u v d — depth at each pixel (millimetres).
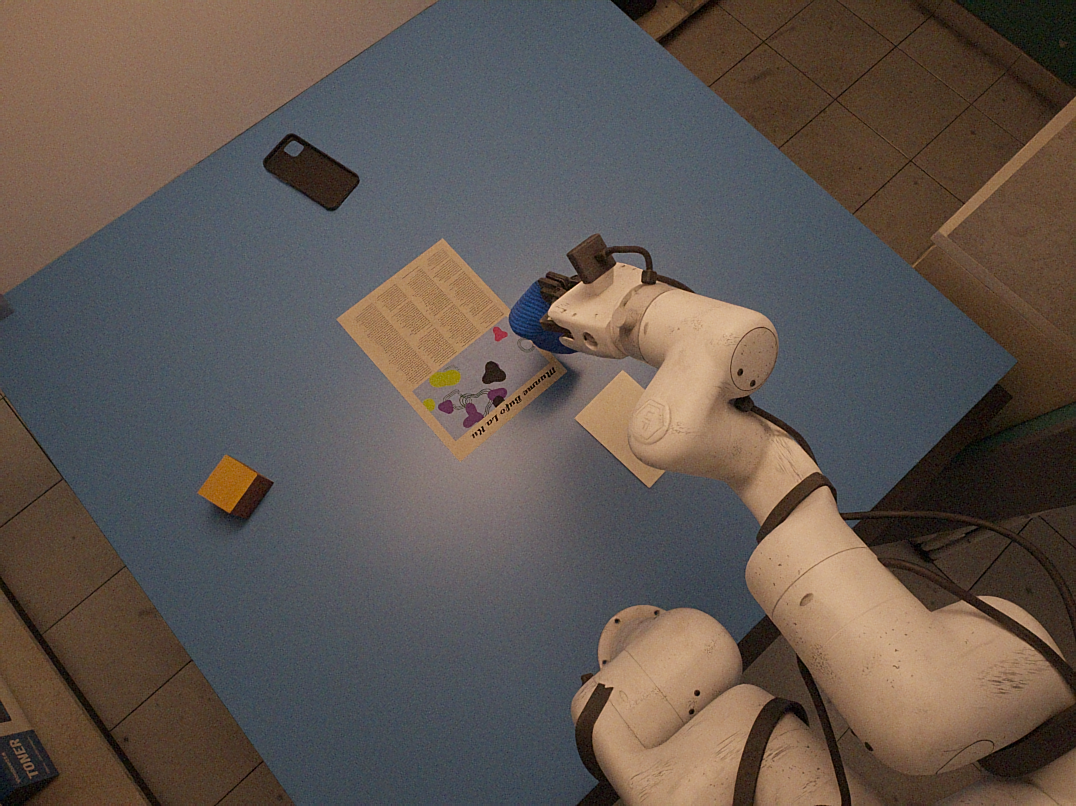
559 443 1043
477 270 1121
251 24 1050
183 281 1111
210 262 1121
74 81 934
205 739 1697
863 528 1015
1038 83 2224
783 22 2312
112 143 1039
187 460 1031
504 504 1017
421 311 1100
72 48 902
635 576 990
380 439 1042
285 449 1037
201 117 1111
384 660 956
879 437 1050
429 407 1056
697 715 618
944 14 2301
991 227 1010
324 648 960
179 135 1108
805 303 1110
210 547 996
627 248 650
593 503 1018
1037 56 2181
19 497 1856
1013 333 1111
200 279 1112
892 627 433
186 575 985
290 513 1011
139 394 1058
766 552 495
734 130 1198
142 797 1569
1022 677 421
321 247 1130
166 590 980
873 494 1026
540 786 915
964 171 2159
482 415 1054
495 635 967
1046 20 2095
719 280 1119
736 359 570
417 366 1074
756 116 2209
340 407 1056
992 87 2247
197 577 985
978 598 446
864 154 2173
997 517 1294
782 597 480
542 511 1015
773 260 1130
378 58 1233
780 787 535
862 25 2311
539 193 1161
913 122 2208
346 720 935
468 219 1146
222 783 1671
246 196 1154
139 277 1112
